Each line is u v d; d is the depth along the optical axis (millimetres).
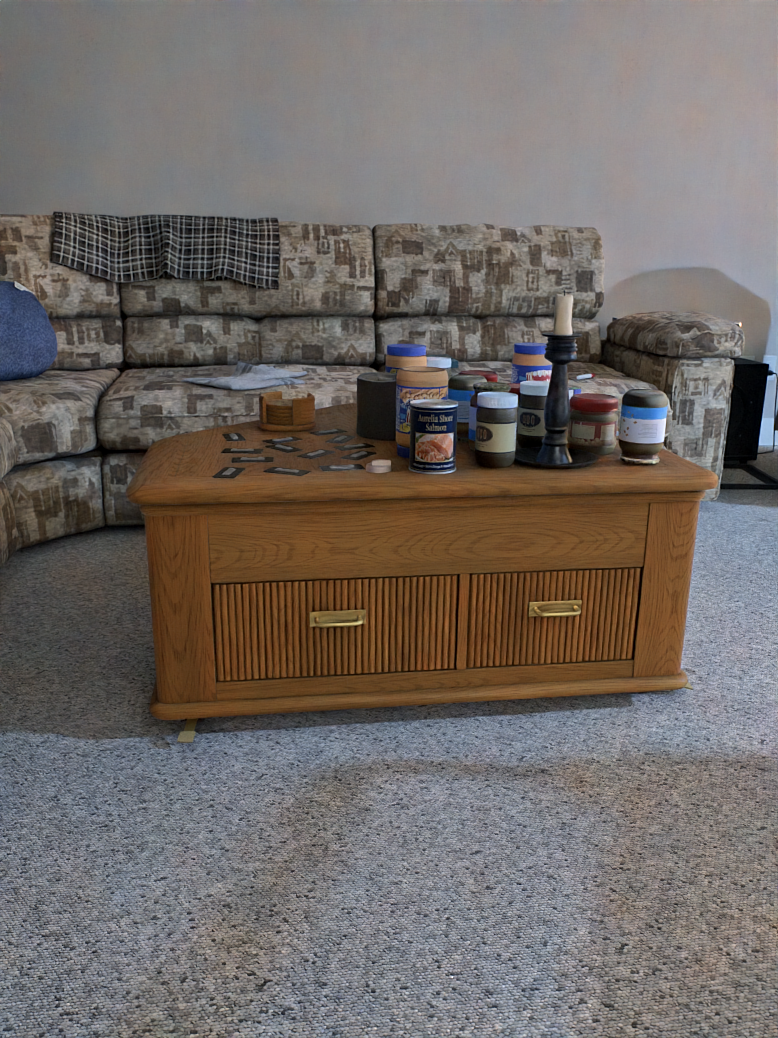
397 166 3649
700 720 1692
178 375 3035
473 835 1347
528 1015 1028
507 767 1528
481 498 1552
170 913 1180
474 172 3700
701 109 3757
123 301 3175
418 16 3500
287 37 3455
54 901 1199
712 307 4015
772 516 3051
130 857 1289
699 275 3964
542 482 1544
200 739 1604
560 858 1298
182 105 3471
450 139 3649
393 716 1693
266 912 1184
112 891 1220
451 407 1544
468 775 1503
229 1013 1026
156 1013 1025
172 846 1314
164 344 3208
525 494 1542
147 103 3452
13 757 1540
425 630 1620
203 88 3465
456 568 1592
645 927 1166
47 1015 1020
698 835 1354
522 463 1641
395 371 2069
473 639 1640
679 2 3623
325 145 3587
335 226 3298
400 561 1573
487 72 3595
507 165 3710
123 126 3463
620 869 1276
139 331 3205
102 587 2327
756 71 3745
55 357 2899
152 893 1217
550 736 1629
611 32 3618
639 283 3935
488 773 1510
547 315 3431
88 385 2783
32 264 2982
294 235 3234
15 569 2451
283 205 3630
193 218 3219
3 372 2750
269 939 1137
